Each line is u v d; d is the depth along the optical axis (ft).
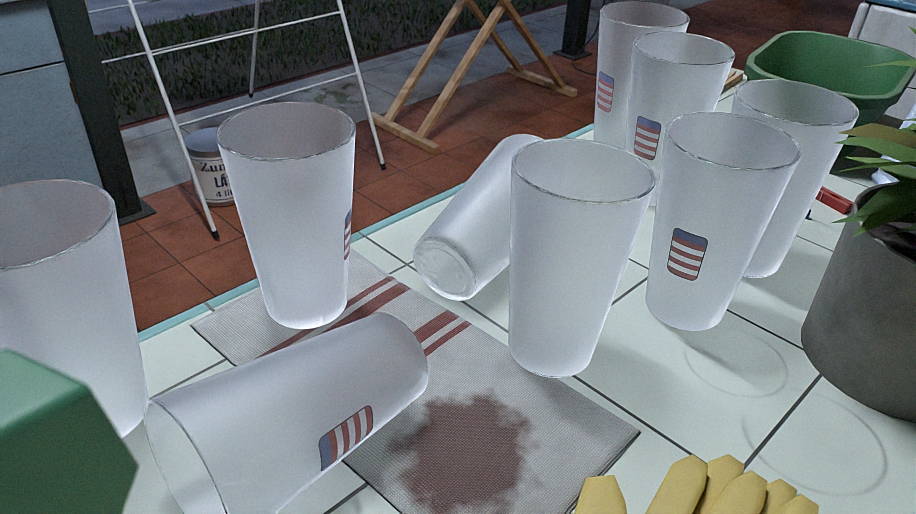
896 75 2.653
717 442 1.466
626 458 1.423
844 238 1.555
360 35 11.464
